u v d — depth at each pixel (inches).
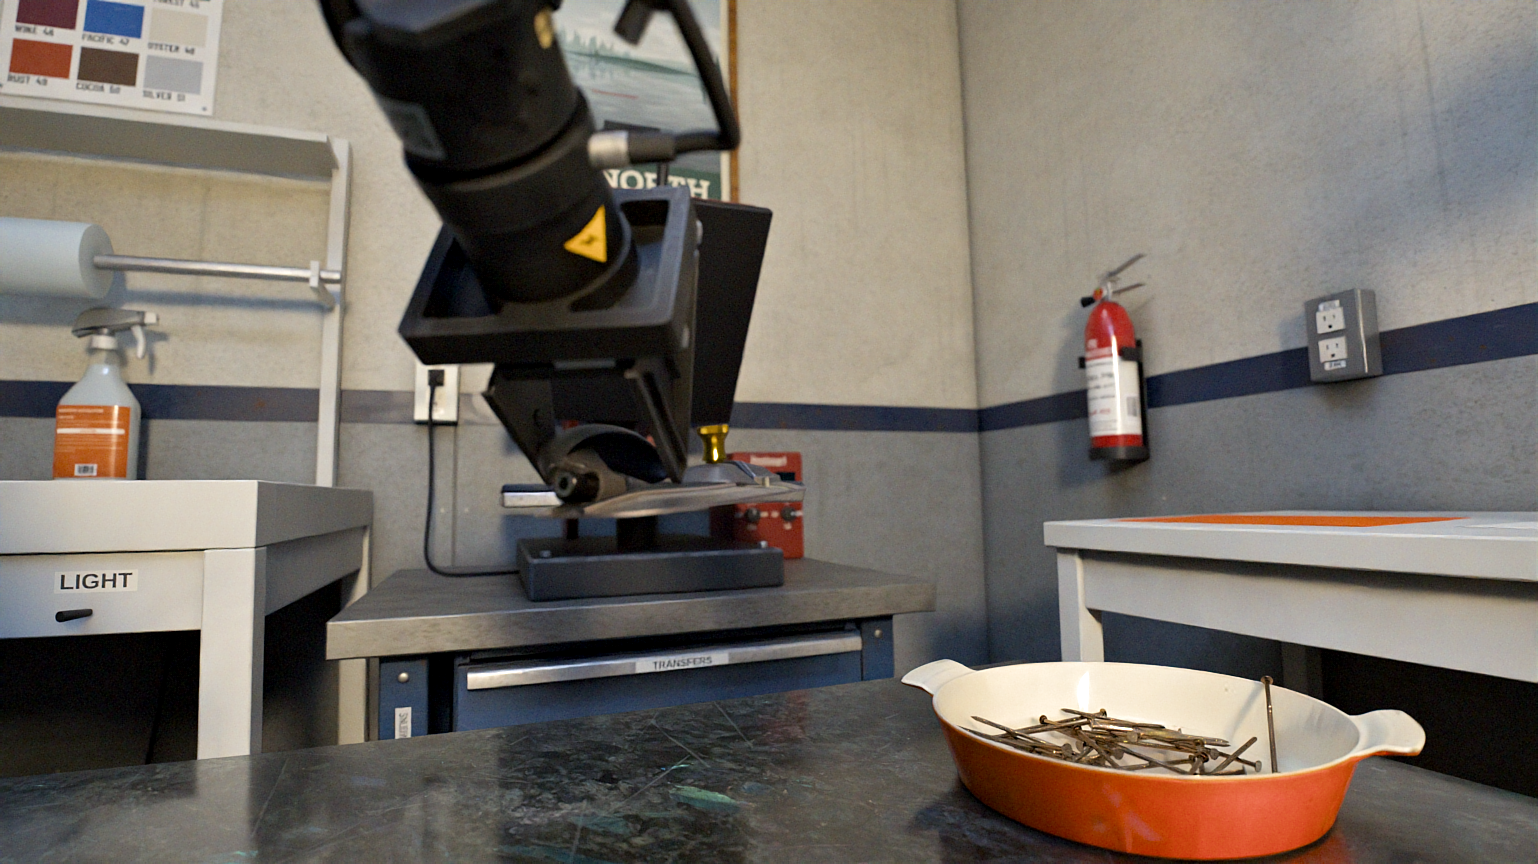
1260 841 13.18
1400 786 16.18
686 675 34.33
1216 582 27.21
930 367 68.24
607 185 9.93
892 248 68.00
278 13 51.00
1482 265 33.22
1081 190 57.73
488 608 31.50
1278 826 13.15
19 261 37.95
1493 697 32.42
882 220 67.90
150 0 48.00
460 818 15.95
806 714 23.47
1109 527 31.27
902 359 67.21
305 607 48.27
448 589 38.39
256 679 24.92
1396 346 36.72
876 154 68.39
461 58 7.25
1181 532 27.91
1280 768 17.14
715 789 17.50
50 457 43.87
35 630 22.49
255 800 16.81
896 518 65.37
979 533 68.45
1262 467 43.48
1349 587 22.77
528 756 19.91
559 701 32.17
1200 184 47.68
